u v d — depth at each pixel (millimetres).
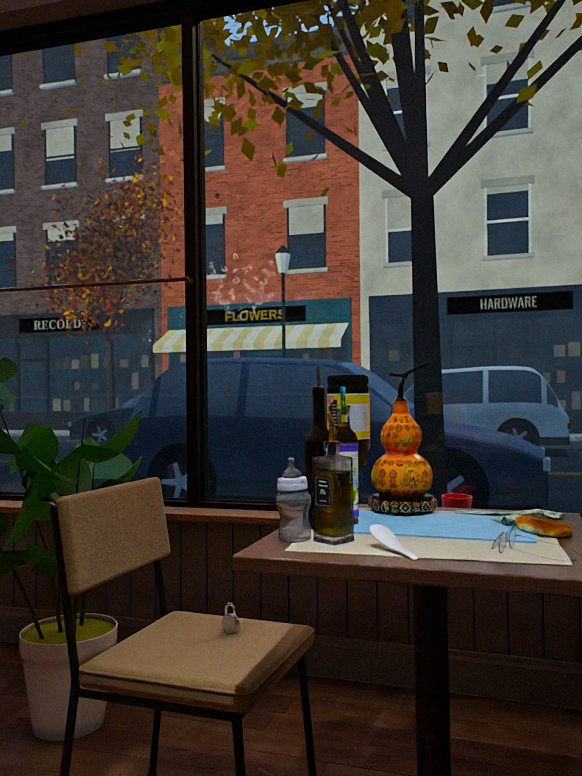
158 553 1866
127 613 2860
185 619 1835
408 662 2498
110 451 1887
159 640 1682
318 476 1383
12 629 3009
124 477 2542
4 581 3043
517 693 2388
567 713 2302
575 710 2324
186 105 2922
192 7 2920
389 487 1678
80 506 1605
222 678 1454
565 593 1122
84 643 2145
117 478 2461
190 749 2086
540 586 1134
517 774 1942
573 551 1308
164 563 2811
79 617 2412
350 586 2580
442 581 1180
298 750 2072
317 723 2237
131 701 1505
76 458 1887
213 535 2748
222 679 1449
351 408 1663
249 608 2700
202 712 1445
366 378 1685
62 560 1572
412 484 1665
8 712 2354
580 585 1116
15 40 3186
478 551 1303
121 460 2649
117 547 1706
